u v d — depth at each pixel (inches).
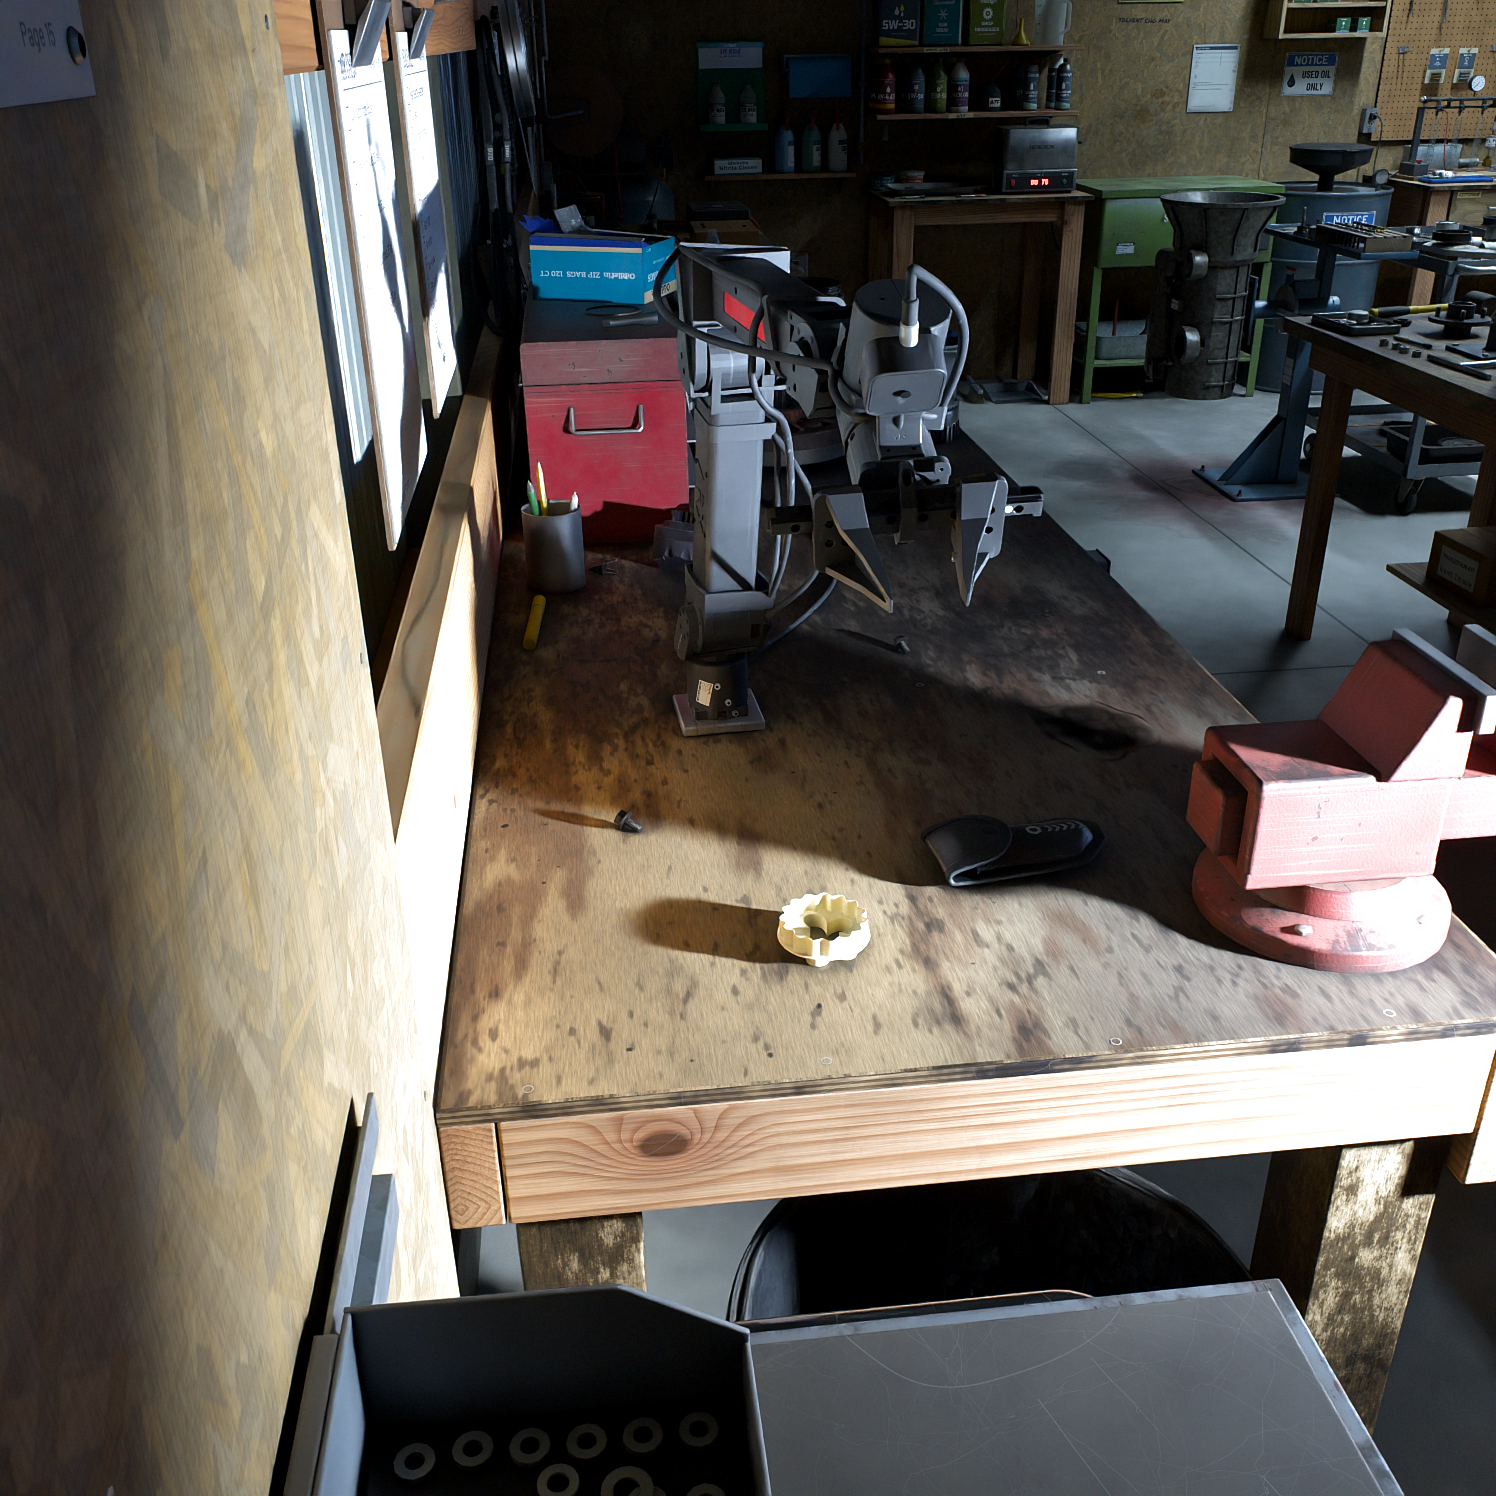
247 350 21.68
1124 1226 52.80
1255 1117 39.81
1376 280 259.30
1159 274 200.69
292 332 25.12
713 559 52.10
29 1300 11.84
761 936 43.50
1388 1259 44.13
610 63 246.61
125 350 15.91
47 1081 12.49
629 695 59.55
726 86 250.07
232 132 21.62
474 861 47.72
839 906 43.73
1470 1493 66.18
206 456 18.98
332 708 26.56
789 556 75.08
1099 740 55.14
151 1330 14.71
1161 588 173.53
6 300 12.70
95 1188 13.44
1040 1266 55.78
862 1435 26.65
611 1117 37.22
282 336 24.27
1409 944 41.33
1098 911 44.46
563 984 41.45
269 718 21.56
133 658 15.51
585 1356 22.35
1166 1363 27.98
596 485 75.51
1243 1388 27.44
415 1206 32.58
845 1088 37.72
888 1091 37.91
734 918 44.41
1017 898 45.19
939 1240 56.04
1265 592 171.78
